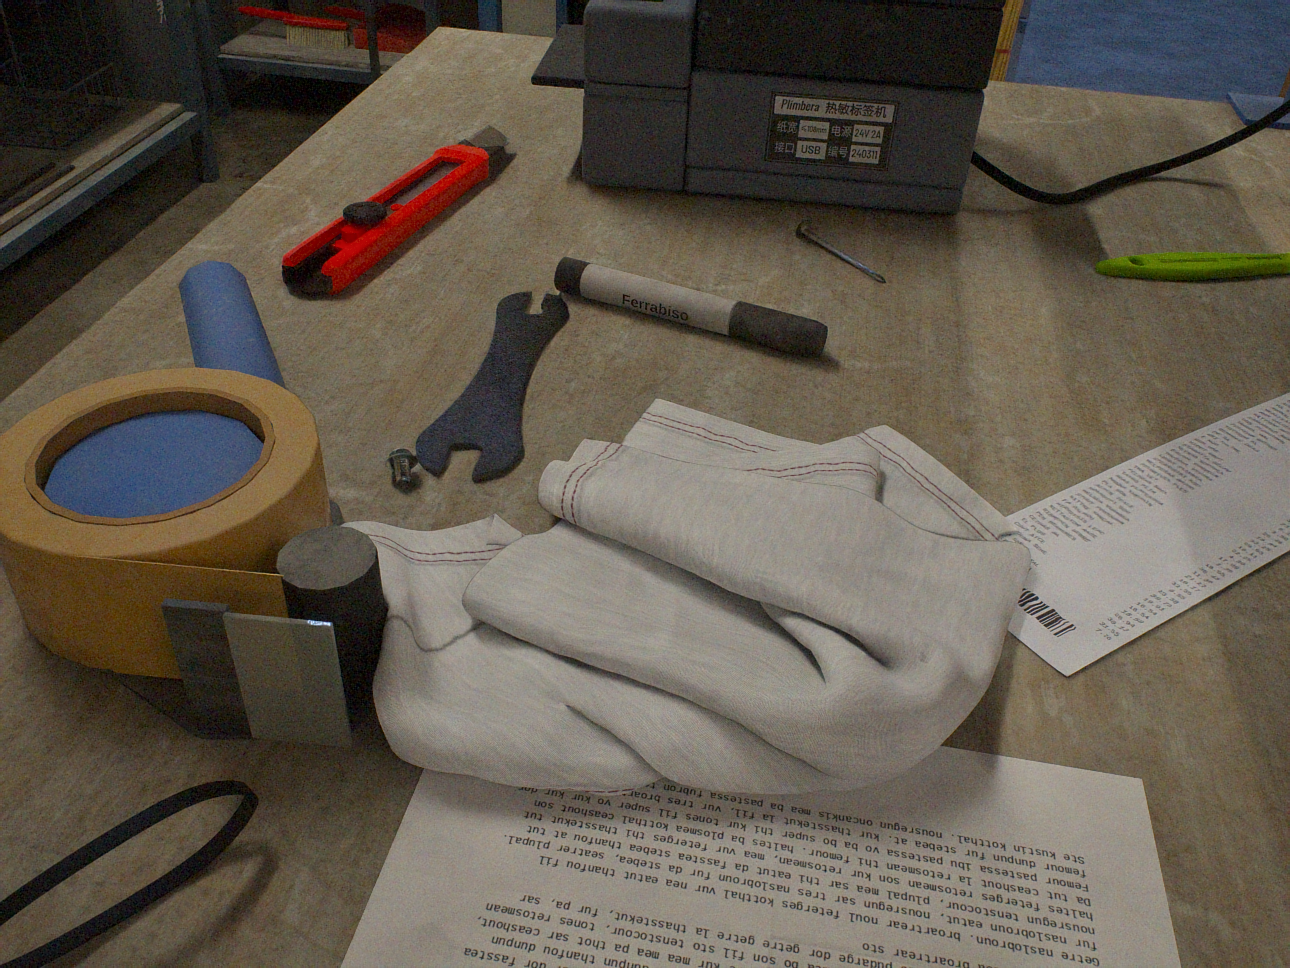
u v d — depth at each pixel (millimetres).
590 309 562
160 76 2678
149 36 2614
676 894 306
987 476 464
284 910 298
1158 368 539
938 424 493
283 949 289
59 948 283
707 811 327
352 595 327
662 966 289
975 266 617
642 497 410
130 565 328
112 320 534
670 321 555
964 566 408
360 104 776
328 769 334
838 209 670
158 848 311
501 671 360
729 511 404
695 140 648
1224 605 408
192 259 586
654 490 415
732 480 433
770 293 583
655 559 408
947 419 497
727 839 320
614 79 633
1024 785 339
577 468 431
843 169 649
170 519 343
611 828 321
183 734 343
